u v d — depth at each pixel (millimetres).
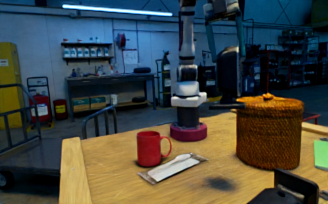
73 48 4404
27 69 4208
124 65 5098
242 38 480
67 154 724
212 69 5529
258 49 6472
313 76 8330
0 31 3941
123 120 4037
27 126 3930
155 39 5385
